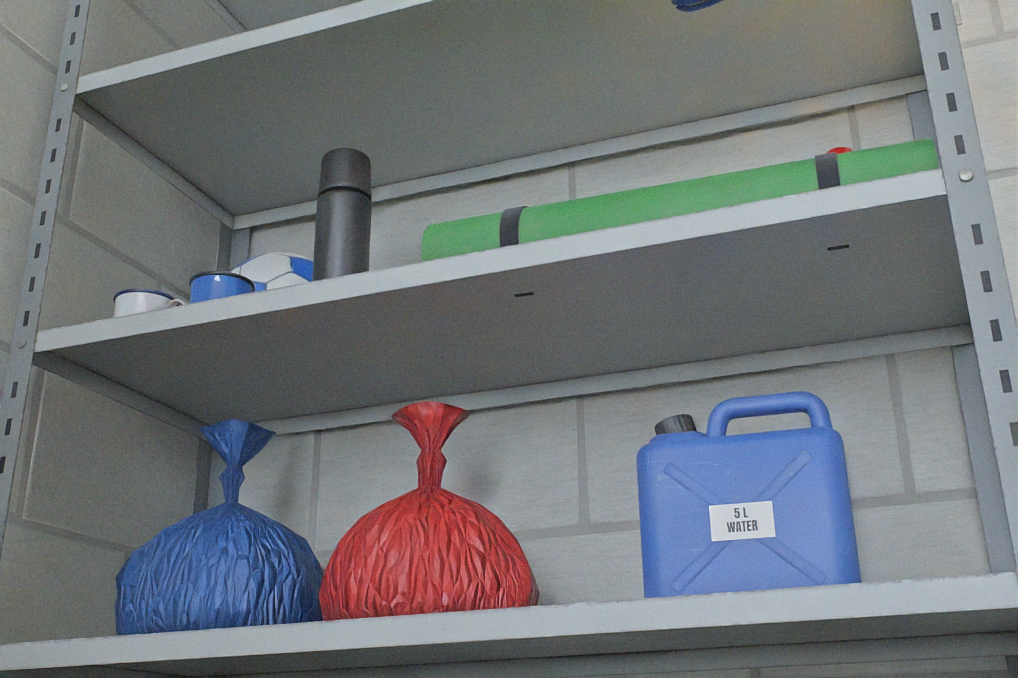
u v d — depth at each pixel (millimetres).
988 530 1391
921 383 1507
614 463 1619
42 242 1513
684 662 1461
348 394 1715
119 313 1530
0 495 1379
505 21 1511
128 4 1881
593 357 1584
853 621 1233
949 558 1417
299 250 1965
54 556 1534
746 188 1270
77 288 1658
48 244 1507
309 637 1166
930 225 1221
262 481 1820
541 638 1330
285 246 1980
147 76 1614
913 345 1504
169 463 1802
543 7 1485
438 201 1896
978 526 1418
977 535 1415
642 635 1319
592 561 1578
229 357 1559
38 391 1554
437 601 1264
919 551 1432
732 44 1567
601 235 1216
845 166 1243
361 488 1751
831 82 1657
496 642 1360
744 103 1705
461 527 1329
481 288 1356
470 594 1279
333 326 1460
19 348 1457
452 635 1112
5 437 1410
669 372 1613
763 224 1153
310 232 1971
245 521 1446
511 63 1600
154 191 1870
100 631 1597
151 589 1392
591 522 1599
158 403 1730
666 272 1322
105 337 1416
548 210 1350
